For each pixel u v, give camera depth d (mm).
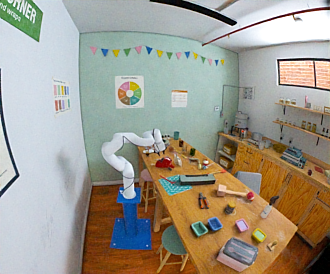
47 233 579
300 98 966
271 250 229
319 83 725
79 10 1106
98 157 2229
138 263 922
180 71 2113
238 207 680
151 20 1479
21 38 479
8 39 377
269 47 1361
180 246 684
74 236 982
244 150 1827
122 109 2110
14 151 494
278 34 873
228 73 2271
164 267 845
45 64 831
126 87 2040
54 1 718
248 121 2223
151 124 2244
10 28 363
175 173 1261
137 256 1014
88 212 1673
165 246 707
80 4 994
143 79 2052
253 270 191
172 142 2110
